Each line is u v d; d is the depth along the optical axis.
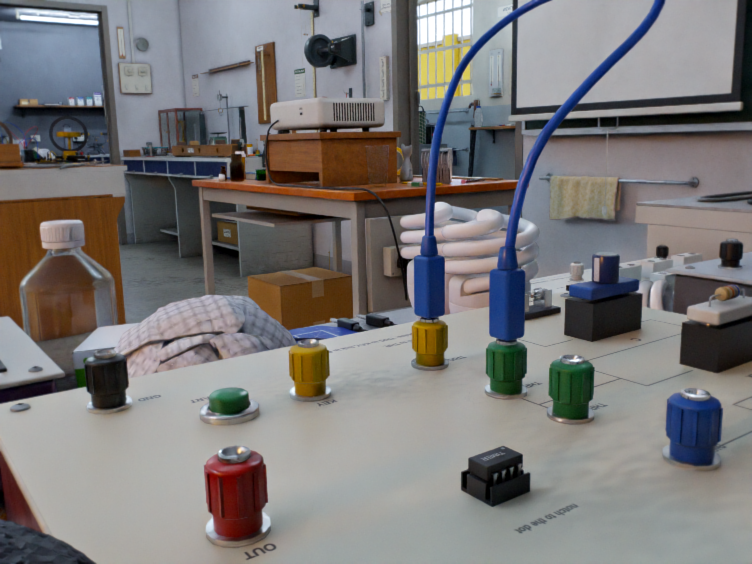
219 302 0.308
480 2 5.898
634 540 0.147
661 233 0.876
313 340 0.235
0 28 8.862
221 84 6.208
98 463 0.188
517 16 0.280
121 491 0.173
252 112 5.806
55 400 0.236
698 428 0.175
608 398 0.227
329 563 0.141
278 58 5.359
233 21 5.876
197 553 0.146
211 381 0.252
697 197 0.953
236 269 5.282
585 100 3.040
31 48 9.086
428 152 2.056
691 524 0.152
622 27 2.855
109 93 6.500
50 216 3.268
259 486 0.149
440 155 2.046
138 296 4.402
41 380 0.312
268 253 5.068
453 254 0.403
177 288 4.623
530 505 0.162
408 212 1.930
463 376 0.251
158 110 6.694
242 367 0.267
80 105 9.308
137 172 6.340
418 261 0.256
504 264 0.224
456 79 0.272
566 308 0.299
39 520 0.161
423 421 0.212
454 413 0.217
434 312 0.257
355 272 1.866
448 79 13.898
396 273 1.865
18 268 3.222
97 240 3.401
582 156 3.254
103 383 0.222
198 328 0.299
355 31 4.535
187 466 0.185
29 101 8.986
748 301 0.260
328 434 0.204
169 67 6.778
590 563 0.139
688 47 2.646
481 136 6.081
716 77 2.576
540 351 0.279
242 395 0.217
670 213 0.863
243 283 4.741
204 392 0.241
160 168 5.862
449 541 0.148
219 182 2.447
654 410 0.216
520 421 0.210
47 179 3.239
